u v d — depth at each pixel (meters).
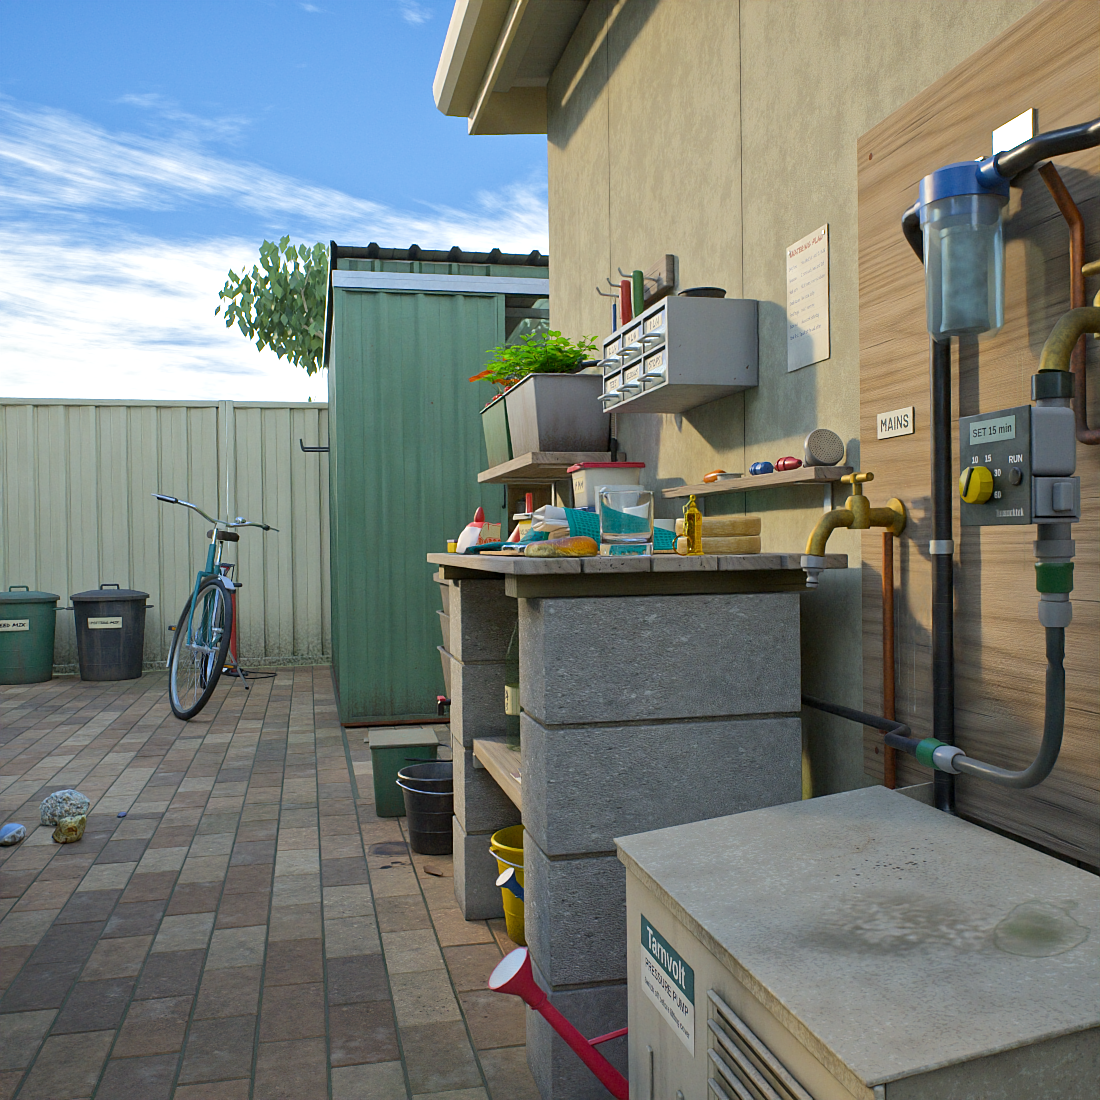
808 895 1.025
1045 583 0.979
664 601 1.566
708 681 1.582
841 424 1.672
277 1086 1.656
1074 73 1.130
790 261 1.832
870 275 1.542
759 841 1.199
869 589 1.558
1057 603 0.975
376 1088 1.647
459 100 3.536
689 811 1.577
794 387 1.830
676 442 2.416
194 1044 1.800
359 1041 1.803
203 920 2.396
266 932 2.324
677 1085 1.105
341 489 4.832
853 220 1.625
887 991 0.817
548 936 1.543
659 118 2.496
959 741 1.348
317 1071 1.702
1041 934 0.879
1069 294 1.142
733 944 0.937
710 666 1.582
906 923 0.934
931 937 0.900
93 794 3.633
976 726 1.313
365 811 3.355
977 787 1.313
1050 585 0.976
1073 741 1.147
